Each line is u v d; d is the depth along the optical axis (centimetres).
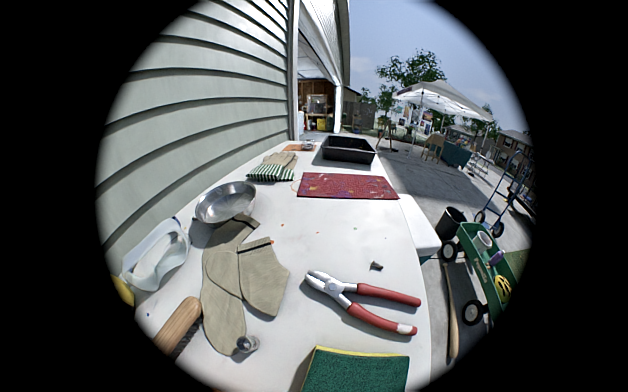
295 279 16.2
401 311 11.2
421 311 10.4
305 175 41.9
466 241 58.6
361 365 5.3
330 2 98.8
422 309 10.6
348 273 17.0
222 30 20.1
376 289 13.5
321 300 13.8
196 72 22.2
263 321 10.9
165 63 11.1
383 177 42.4
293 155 53.3
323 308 12.9
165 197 24.2
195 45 16.0
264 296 12.9
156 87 12.6
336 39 209.3
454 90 207.3
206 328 7.7
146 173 17.4
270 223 25.1
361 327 10.5
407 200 90.4
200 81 25.1
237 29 25.0
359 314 11.1
